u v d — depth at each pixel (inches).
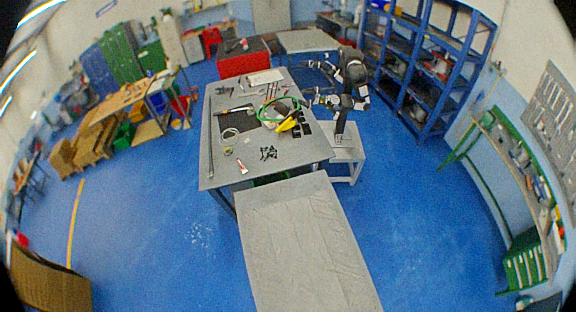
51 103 98.25
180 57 144.65
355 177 66.70
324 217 33.68
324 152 42.68
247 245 31.03
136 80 145.65
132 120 104.54
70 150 76.90
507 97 39.78
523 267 22.72
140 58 132.01
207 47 144.83
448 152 80.13
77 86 110.39
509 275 28.88
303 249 30.36
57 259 40.40
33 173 86.41
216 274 53.80
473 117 46.73
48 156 101.78
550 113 18.23
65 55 77.50
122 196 71.48
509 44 28.13
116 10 87.23
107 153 85.00
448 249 52.41
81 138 91.94
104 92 133.90
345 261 28.65
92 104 146.02
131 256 54.33
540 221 19.47
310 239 31.38
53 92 92.24
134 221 64.00
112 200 69.86
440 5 52.57
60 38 56.81
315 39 90.79
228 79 65.54
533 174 29.32
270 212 34.69
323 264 28.63
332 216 33.71
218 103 56.27
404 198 67.48
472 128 49.70
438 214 61.63
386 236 59.36
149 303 43.95
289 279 27.36
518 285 22.01
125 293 44.00
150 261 54.31
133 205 68.74
